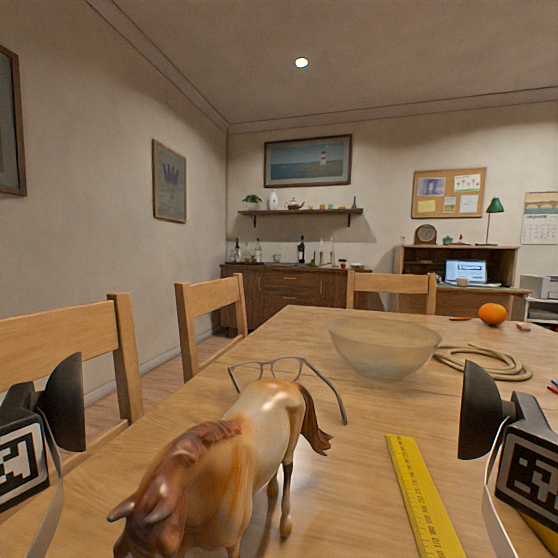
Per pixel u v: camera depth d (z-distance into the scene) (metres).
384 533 0.231
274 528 0.233
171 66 2.296
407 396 0.457
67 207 1.581
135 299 2.113
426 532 0.229
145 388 1.991
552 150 2.574
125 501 0.090
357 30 1.903
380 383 0.501
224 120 3.224
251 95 2.717
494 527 0.065
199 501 0.125
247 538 0.224
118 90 1.875
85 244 1.698
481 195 2.748
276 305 2.977
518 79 2.388
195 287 0.751
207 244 3.115
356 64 2.243
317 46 2.058
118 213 1.923
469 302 2.464
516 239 2.710
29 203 1.396
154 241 2.284
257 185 3.383
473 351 0.667
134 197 2.056
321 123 3.107
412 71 2.314
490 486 0.280
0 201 1.281
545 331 0.885
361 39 1.982
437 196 2.854
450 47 2.040
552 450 0.079
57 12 1.480
